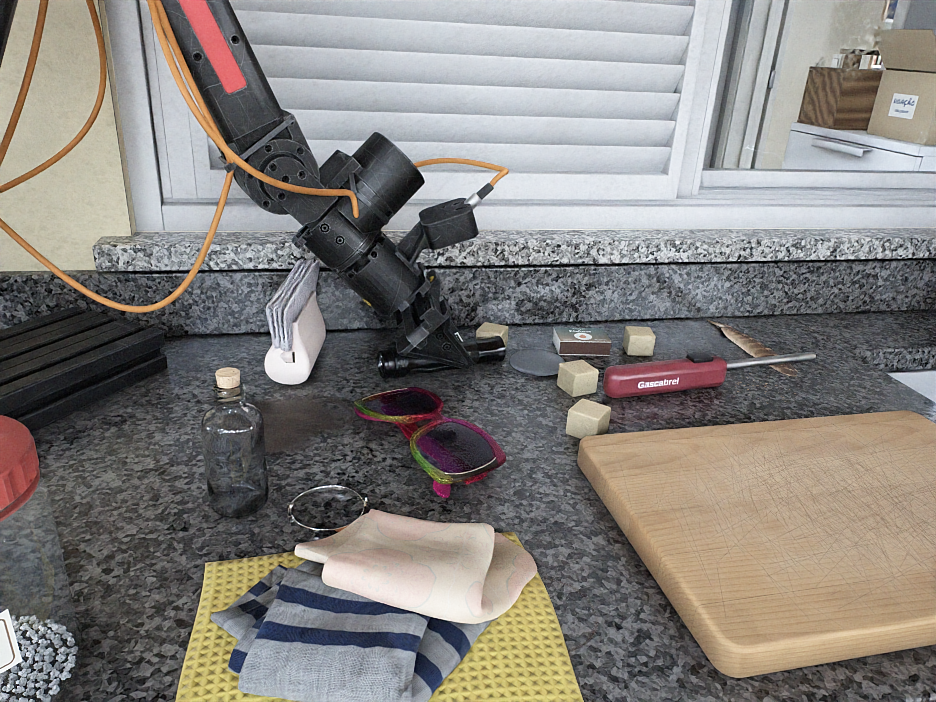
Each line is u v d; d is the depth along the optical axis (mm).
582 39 774
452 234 630
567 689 367
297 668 348
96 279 711
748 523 469
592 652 392
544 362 725
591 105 811
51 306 713
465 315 813
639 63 796
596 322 852
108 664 368
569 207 838
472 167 818
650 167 862
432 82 772
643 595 434
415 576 379
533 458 570
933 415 674
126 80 688
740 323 874
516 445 586
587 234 828
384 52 735
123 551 447
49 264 558
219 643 383
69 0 636
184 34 504
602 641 399
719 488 505
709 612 393
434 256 769
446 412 631
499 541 467
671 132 842
